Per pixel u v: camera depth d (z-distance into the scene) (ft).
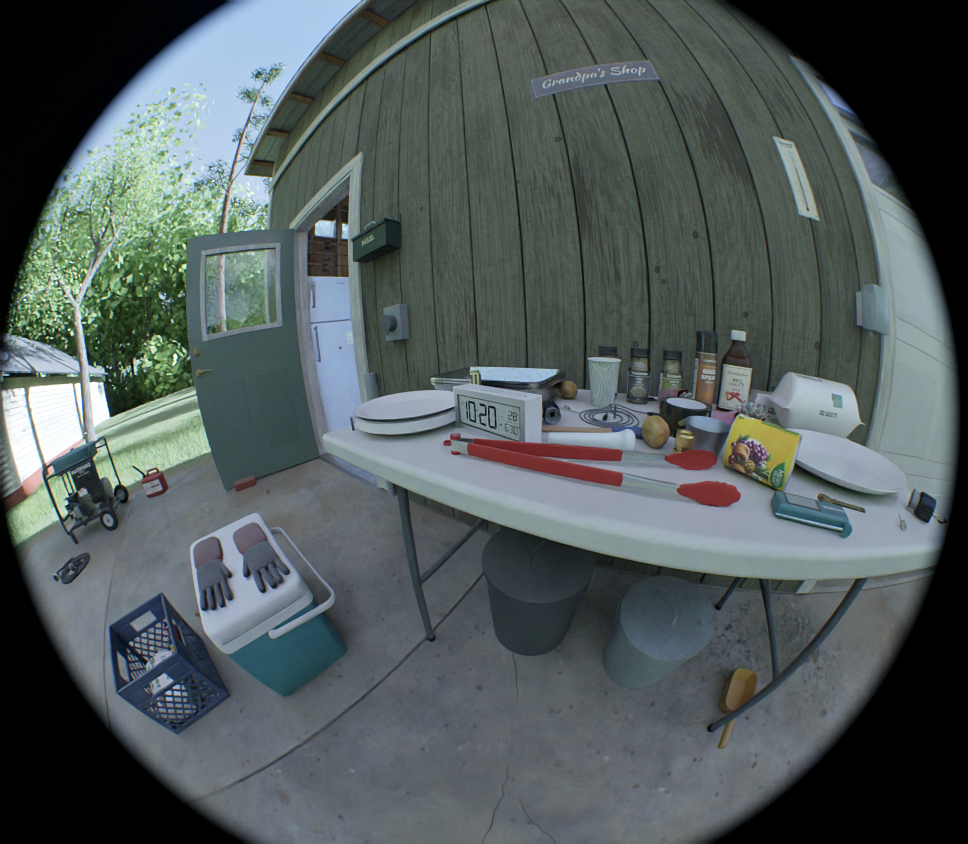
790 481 0.648
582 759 0.887
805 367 1.261
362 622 2.462
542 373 2.436
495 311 3.030
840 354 0.920
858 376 0.779
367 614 2.587
